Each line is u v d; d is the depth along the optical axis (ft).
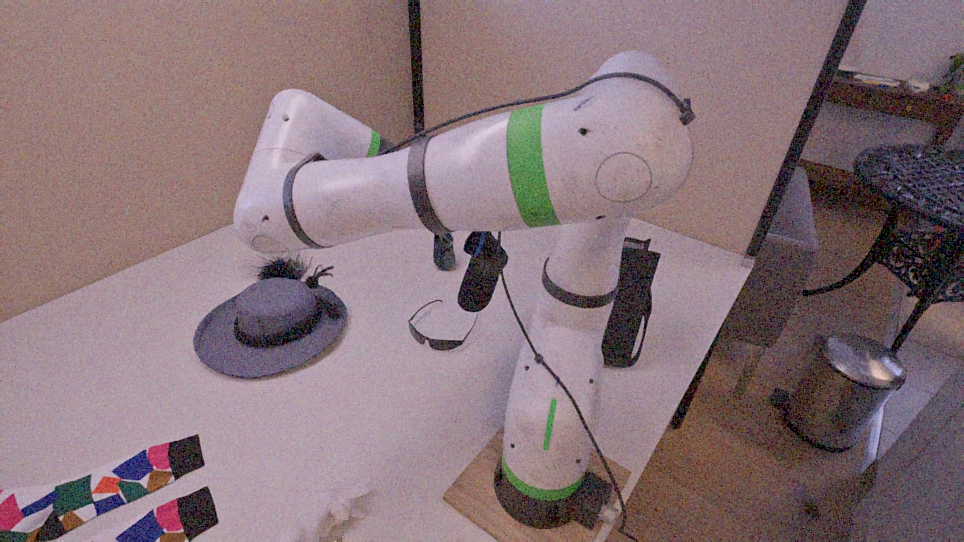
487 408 3.260
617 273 2.549
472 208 1.669
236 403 3.219
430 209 1.727
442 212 1.728
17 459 2.853
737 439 6.072
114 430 3.027
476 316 3.880
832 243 9.785
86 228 3.949
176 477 2.784
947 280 6.379
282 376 3.412
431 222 1.770
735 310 5.853
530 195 1.579
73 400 3.191
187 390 3.288
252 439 3.013
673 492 5.490
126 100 3.844
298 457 2.928
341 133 2.251
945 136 8.936
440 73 5.989
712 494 5.488
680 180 1.504
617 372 3.554
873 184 6.240
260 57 4.555
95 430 3.023
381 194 1.794
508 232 5.001
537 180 1.548
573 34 4.816
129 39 3.714
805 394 5.942
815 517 5.322
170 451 2.902
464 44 5.601
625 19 4.475
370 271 4.399
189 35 4.024
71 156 3.697
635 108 1.460
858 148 10.662
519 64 5.308
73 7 3.396
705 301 4.235
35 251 3.737
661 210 5.109
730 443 6.023
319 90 5.181
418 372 3.485
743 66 4.101
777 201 4.325
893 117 10.079
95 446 2.937
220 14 4.151
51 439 2.963
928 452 4.309
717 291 4.352
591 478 2.588
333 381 3.393
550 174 1.529
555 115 1.546
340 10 5.030
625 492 2.828
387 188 1.780
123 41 3.690
